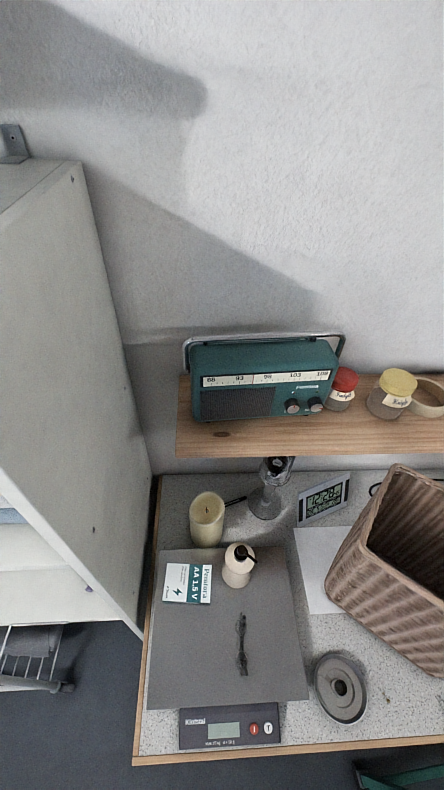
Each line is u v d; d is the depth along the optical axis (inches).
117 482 24.38
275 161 18.25
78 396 16.82
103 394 21.09
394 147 17.97
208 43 14.80
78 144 17.20
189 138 17.29
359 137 17.61
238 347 22.73
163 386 30.53
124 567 26.32
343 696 27.04
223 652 28.14
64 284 15.21
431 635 23.76
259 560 33.37
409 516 30.38
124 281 22.86
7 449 10.65
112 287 23.14
